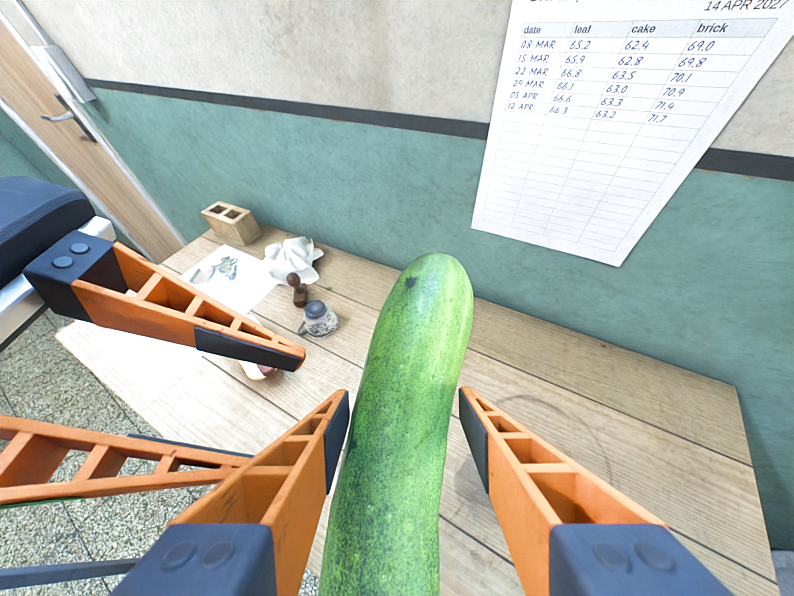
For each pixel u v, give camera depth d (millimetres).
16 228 84
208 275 672
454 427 420
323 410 106
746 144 262
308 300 604
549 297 490
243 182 718
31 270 83
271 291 629
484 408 105
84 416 1313
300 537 66
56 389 1415
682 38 238
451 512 355
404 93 380
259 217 800
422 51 337
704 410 411
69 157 1321
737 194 286
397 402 107
